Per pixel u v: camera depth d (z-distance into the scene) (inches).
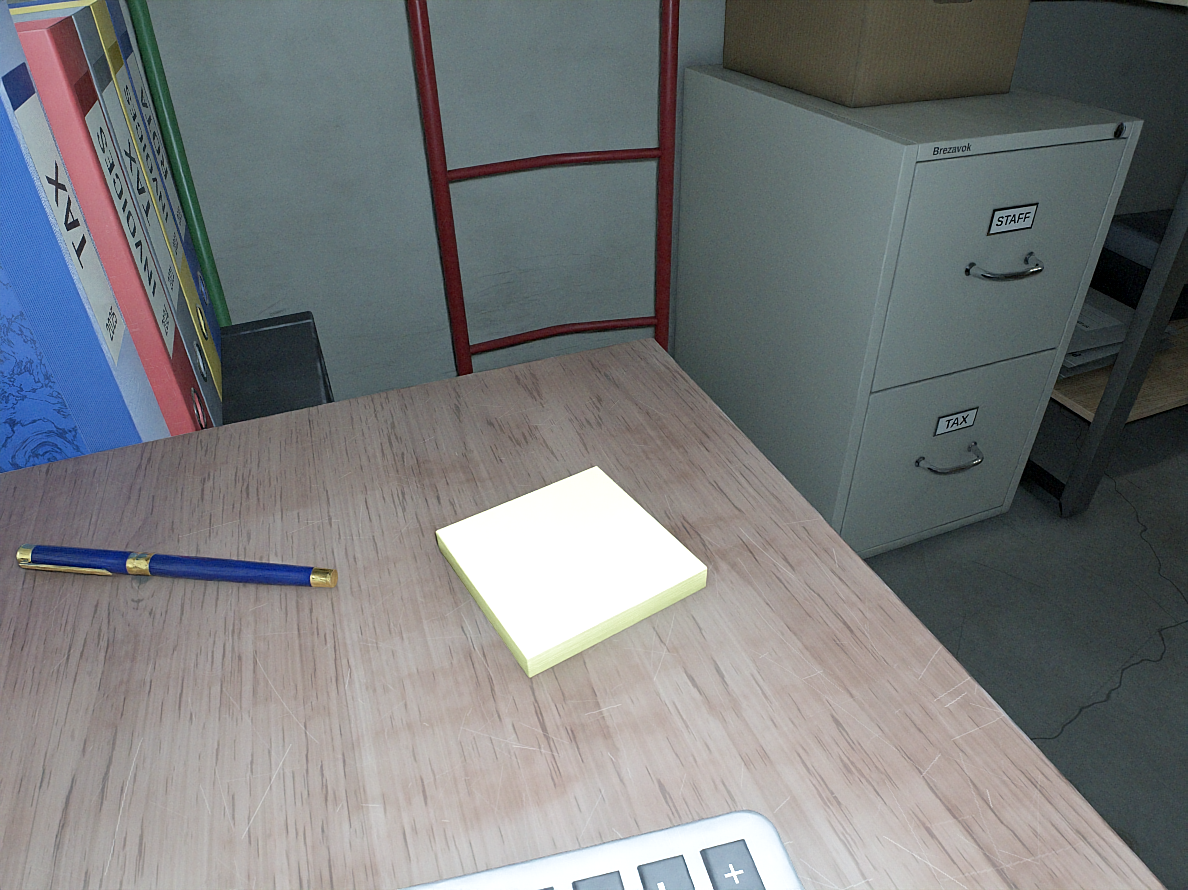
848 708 9.64
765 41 47.79
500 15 48.22
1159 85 70.69
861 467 47.27
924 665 10.14
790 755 9.14
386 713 9.77
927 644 10.42
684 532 12.43
